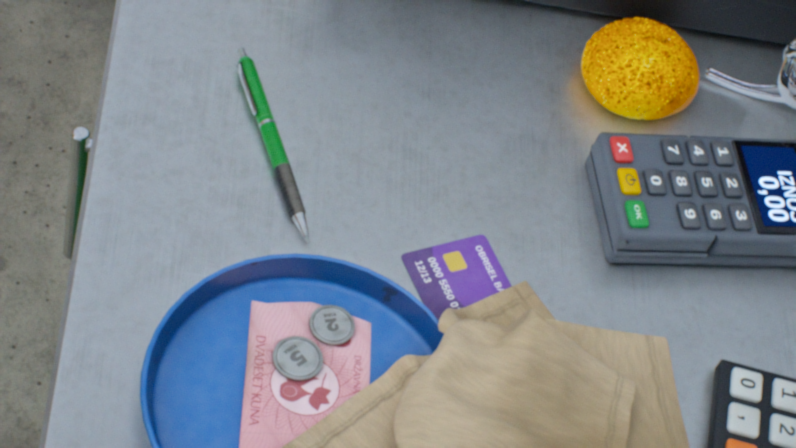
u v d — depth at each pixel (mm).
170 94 932
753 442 861
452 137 957
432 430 793
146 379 799
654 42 985
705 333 912
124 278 855
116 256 862
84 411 806
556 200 945
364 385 840
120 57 940
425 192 929
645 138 947
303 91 954
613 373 856
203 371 826
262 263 855
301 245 890
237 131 926
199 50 955
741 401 875
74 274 850
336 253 892
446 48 997
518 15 1026
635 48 979
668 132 994
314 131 938
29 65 2042
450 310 862
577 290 911
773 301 935
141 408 790
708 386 891
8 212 1910
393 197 922
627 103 976
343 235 900
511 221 929
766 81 1037
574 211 943
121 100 922
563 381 836
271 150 913
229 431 810
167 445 798
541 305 897
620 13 1027
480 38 1008
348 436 819
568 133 977
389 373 841
